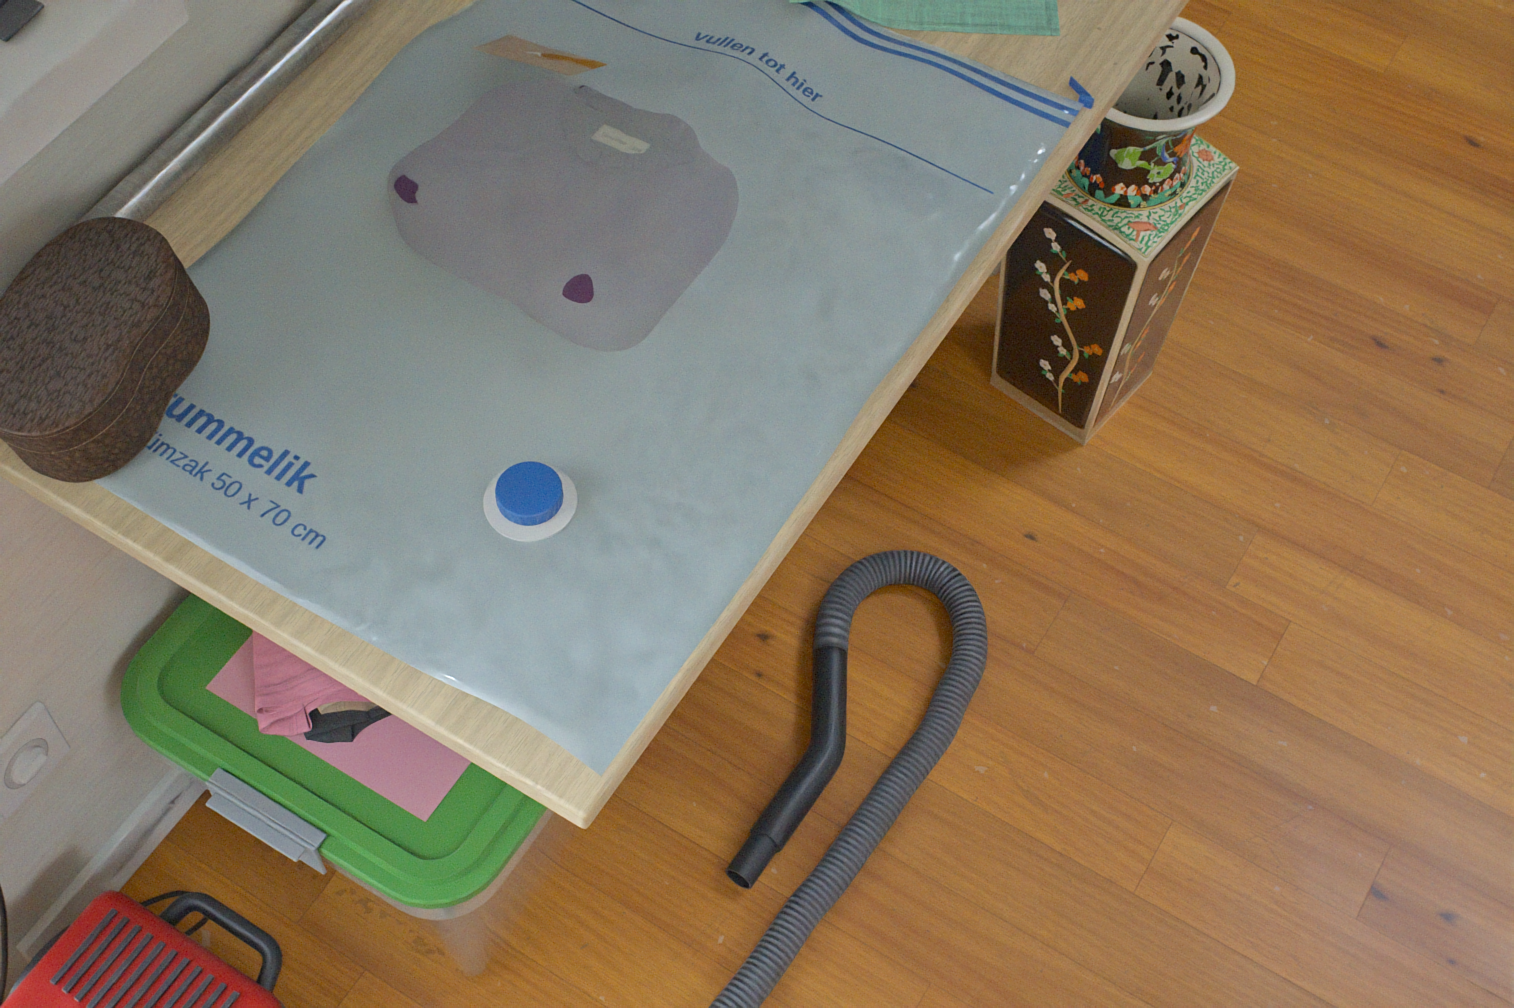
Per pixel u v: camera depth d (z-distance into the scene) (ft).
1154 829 6.463
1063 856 6.407
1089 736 6.653
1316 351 7.592
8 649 5.211
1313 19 8.635
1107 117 6.023
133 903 5.575
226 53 4.839
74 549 5.263
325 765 5.464
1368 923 6.286
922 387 7.479
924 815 6.485
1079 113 4.918
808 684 6.756
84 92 3.405
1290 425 7.392
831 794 6.524
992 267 4.686
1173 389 7.483
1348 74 8.444
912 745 6.500
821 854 6.404
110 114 4.566
